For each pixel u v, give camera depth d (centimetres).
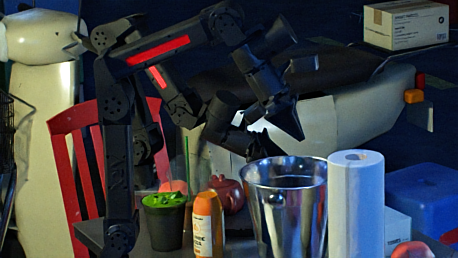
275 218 245.0
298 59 229.1
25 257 371.8
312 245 248.2
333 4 868.6
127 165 238.5
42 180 357.3
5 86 568.2
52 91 354.7
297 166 259.8
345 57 396.5
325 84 389.6
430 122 420.5
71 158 353.1
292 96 234.9
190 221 276.1
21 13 364.1
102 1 909.9
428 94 643.9
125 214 241.3
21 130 358.5
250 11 856.1
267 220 246.1
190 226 276.6
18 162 361.1
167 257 263.9
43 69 355.2
